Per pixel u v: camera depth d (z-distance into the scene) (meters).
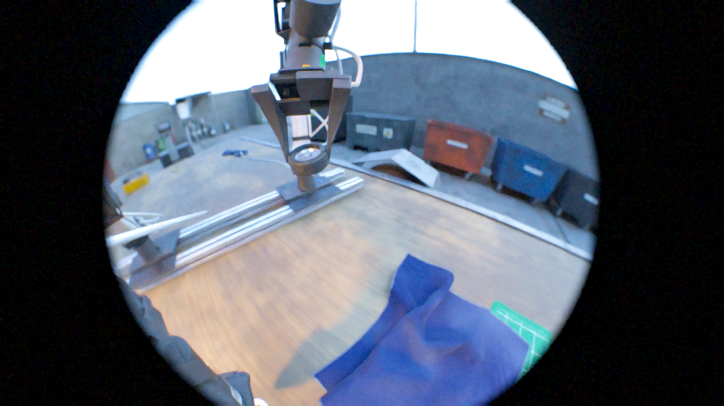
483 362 0.149
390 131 2.188
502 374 0.116
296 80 0.138
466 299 0.275
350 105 3.027
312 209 0.545
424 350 0.186
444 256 0.388
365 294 0.313
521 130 1.733
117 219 0.098
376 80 2.910
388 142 2.290
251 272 0.337
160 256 0.256
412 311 0.237
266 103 0.150
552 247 0.338
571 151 1.195
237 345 0.189
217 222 0.431
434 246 0.420
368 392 0.134
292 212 0.491
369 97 3.200
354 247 0.426
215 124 5.332
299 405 0.123
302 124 0.437
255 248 0.402
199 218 0.483
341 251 0.413
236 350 0.181
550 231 0.999
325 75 0.140
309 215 0.534
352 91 3.350
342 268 0.369
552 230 1.005
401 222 0.510
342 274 0.355
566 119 1.088
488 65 1.601
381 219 0.523
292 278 0.338
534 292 0.235
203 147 3.810
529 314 0.195
